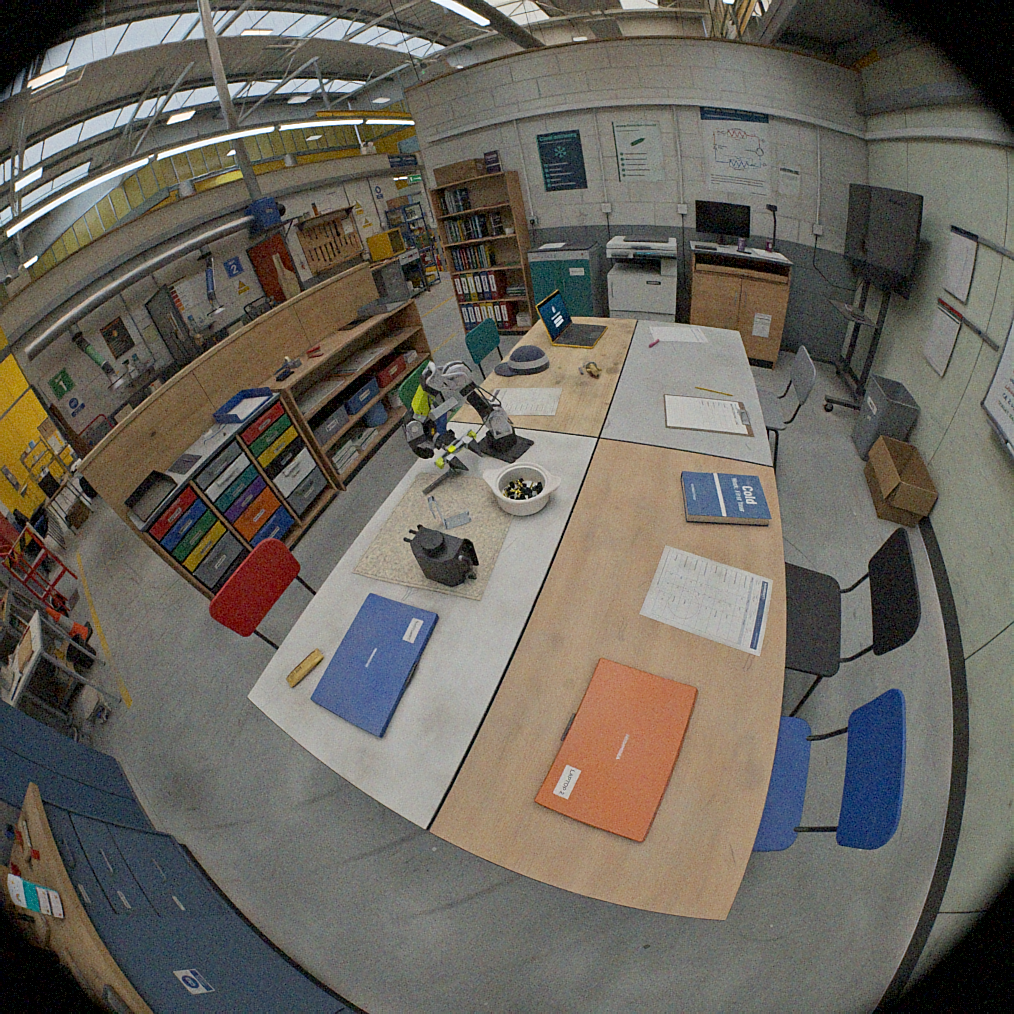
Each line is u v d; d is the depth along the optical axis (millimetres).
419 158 5671
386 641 821
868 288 1634
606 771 546
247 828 1013
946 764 494
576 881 422
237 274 3586
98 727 1331
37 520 2961
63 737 842
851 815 363
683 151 1955
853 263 1676
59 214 3718
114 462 1294
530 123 2234
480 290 3557
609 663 692
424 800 575
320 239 4521
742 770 487
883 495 1367
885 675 930
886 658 974
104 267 1952
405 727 689
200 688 1550
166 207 2328
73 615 2169
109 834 530
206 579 1604
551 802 526
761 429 1099
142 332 2721
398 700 726
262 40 1685
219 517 1643
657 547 881
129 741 1286
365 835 1020
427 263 6368
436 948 669
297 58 4620
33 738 599
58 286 1569
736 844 390
